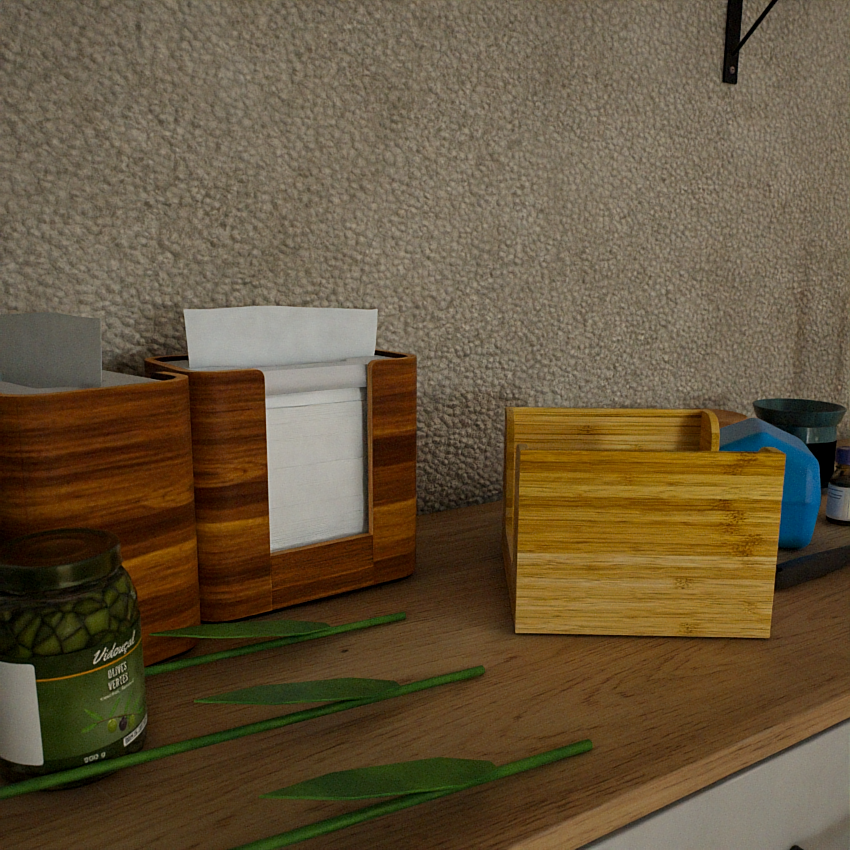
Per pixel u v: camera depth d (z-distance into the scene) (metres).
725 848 0.469
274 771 0.432
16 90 0.631
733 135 1.057
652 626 0.588
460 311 0.880
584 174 0.939
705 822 0.454
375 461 0.653
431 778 0.395
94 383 0.512
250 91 0.725
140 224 0.695
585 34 0.907
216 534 0.588
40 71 0.637
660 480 0.567
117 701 0.419
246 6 0.711
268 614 0.623
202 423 0.572
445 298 0.867
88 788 0.417
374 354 0.721
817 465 0.753
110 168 0.675
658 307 1.037
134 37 0.669
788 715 0.489
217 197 0.725
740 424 0.830
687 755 0.448
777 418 0.960
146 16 0.671
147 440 0.512
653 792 0.425
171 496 0.530
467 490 0.924
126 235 0.690
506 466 0.713
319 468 0.644
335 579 0.649
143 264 0.701
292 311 0.657
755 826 0.482
